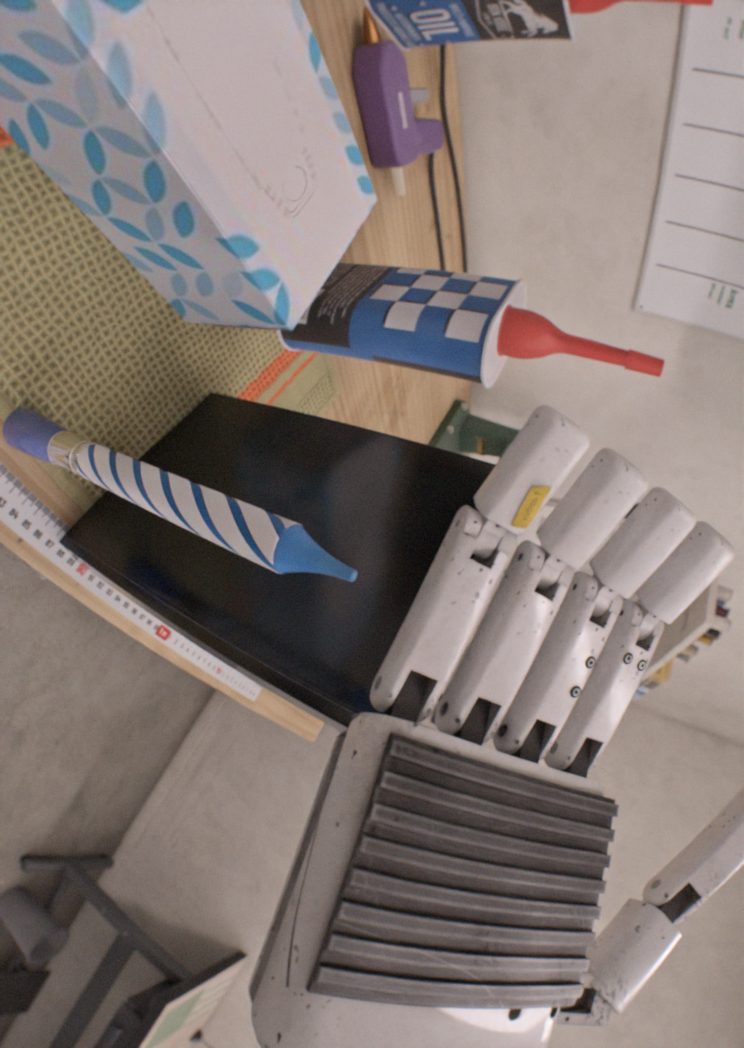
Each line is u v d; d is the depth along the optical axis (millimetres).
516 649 110
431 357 281
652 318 543
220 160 144
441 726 112
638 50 290
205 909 1441
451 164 467
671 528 100
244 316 222
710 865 98
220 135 139
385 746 92
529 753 112
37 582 1050
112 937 1382
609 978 84
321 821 92
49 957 1029
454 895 79
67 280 178
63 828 1307
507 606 110
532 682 116
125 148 122
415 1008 68
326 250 218
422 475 219
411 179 408
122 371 228
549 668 113
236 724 1879
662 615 114
